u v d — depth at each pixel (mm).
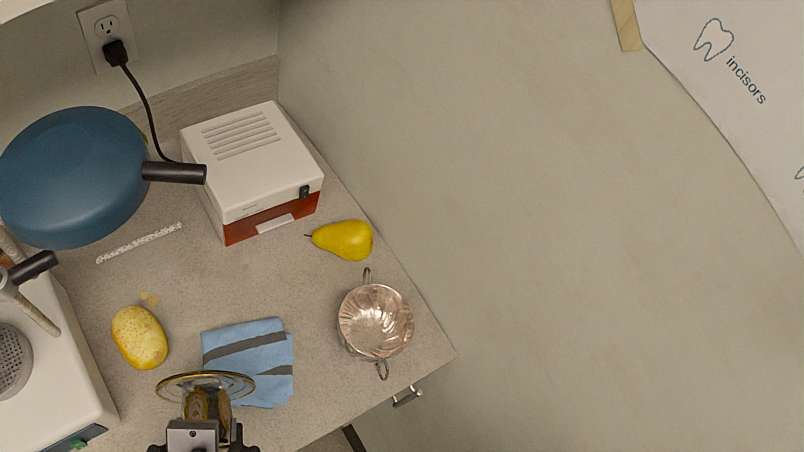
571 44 263
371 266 700
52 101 574
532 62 307
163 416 637
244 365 639
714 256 240
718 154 202
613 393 402
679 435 332
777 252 188
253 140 618
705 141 207
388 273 698
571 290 404
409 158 546
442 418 817
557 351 462
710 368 278
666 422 344
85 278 687
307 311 679
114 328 611
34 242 352
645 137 251
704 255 248
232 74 677
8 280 398
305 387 651
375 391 651
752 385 241
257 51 671
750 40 140
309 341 668
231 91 714
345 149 676
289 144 620
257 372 641
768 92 147
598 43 242
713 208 225
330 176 742
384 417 1106
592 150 303
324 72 605
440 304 654
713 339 267
